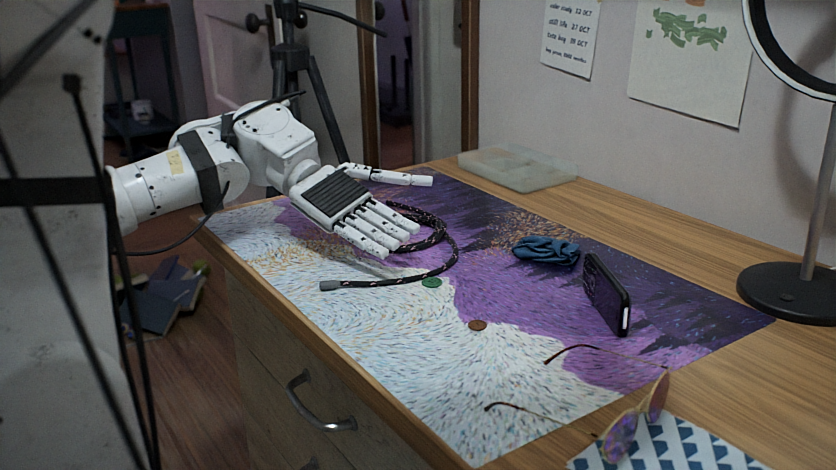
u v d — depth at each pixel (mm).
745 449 668
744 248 1055
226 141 1029
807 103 998
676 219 1158
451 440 686
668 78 1168
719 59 1087
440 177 1360
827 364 787
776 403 728
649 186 1253
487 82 1543
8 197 579
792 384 756
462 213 1197
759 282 925
